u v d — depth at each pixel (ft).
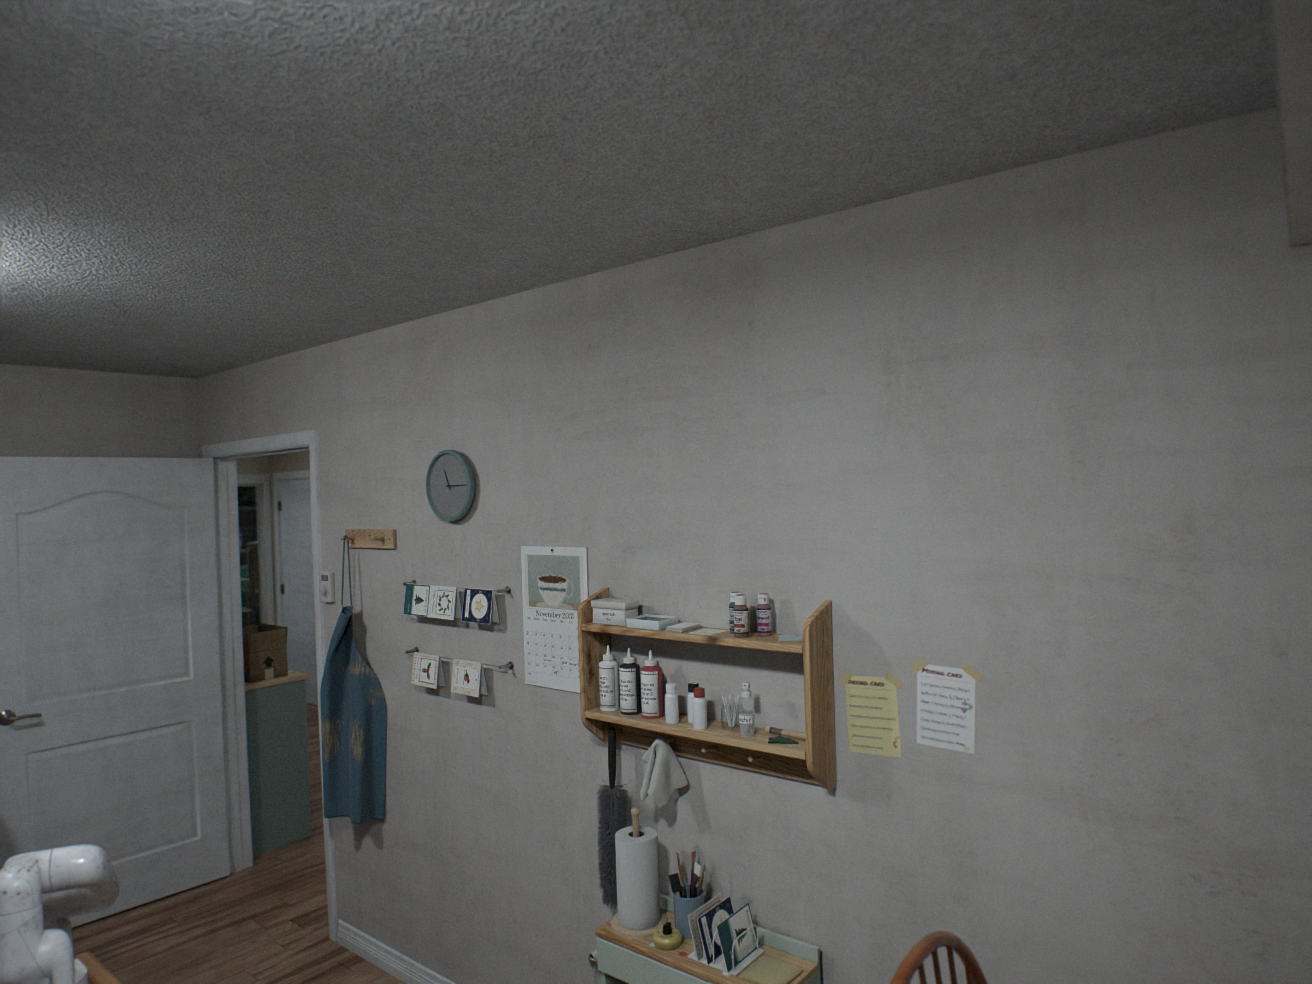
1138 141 5.049
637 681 7.383
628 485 7.684
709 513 7.124
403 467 9.861
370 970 10.290
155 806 12.206
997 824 5.656
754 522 6.846
